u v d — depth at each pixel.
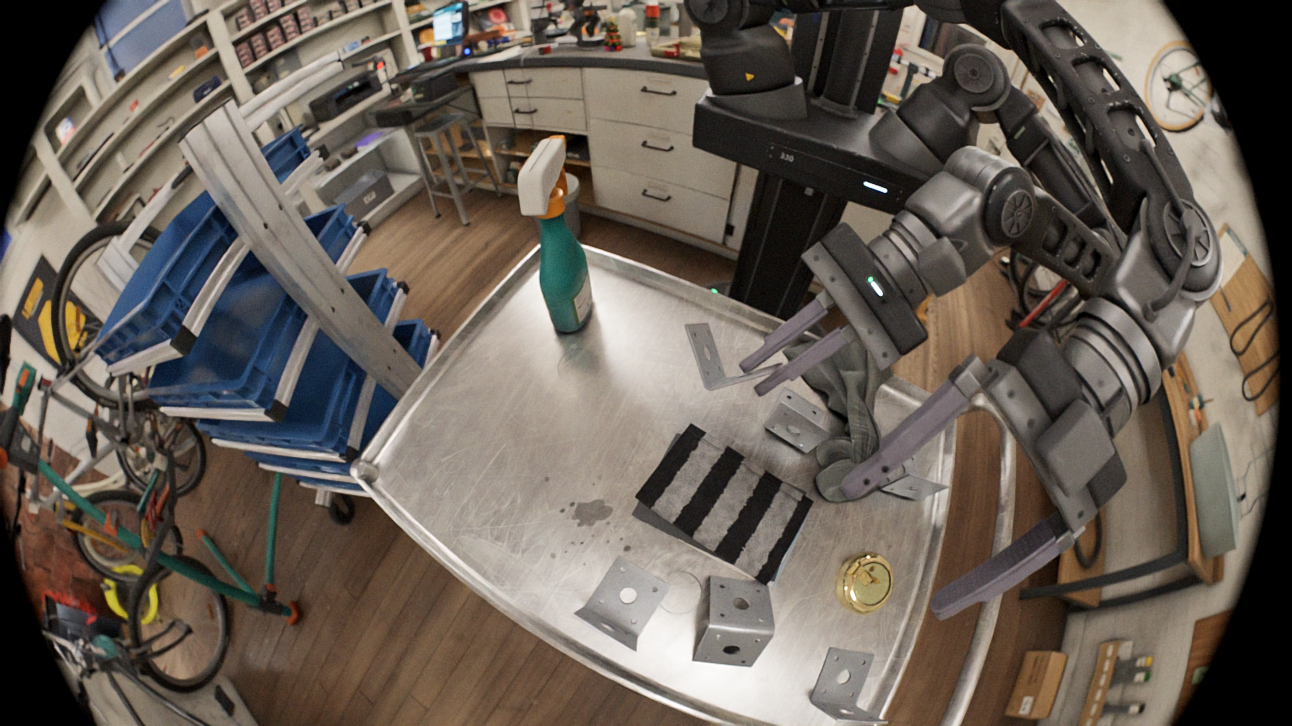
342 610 0.858
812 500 0.334
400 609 0.893
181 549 0.613
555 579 0.313
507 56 1.198
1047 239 0.155
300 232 0.352
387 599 0.906
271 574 0.777
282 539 0.961
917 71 0.780
